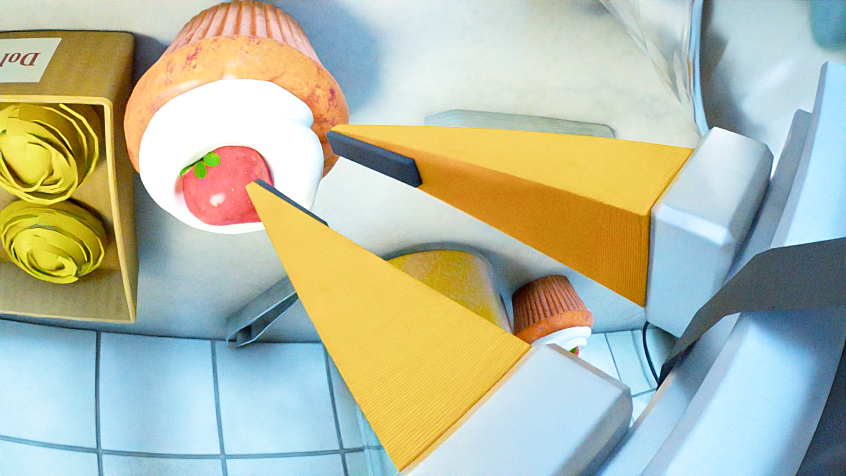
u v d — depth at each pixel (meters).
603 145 0.068
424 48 0.184
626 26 0.140
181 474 0.302
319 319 0.060
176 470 0.301
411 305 0.056
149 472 0.289
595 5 0.175
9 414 0.247
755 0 0.072
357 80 0.192
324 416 0.387
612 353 0.611
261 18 0.136
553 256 0.075
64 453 0.259
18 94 0.108
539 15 0.177
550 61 0.201
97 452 0.278
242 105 0.117
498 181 0.074
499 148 0.078
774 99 0.103
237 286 0.314
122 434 0.294
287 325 0.384
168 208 0.132
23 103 0.127
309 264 0.071
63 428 0.269
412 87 0.201
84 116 0.147
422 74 0.196
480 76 0.203
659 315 0.060
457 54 0.190
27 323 0.294
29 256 0.193
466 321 0.051
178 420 0.324
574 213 0.064
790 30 0.078
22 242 0.184
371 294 0.061
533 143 0.076
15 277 0.220
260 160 0.127
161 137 0.117
